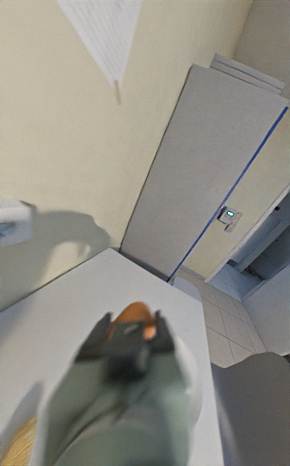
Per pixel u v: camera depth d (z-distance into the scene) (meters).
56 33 0.135
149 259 0.844
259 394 0.406
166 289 0.593
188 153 0.561
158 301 0.505
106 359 0.065
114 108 0.269
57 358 0.237
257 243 3.168
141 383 0.064
